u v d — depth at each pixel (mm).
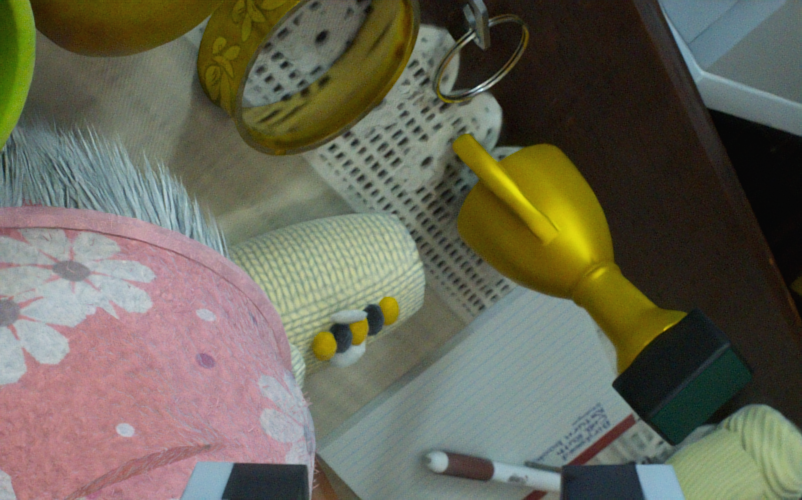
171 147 505
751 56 739
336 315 536
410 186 594
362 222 559
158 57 475
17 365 372
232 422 389
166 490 369
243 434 389
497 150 610
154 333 390
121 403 374
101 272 390
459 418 730
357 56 516
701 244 766
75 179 404
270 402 402
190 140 508
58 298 384
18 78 328
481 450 766
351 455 696
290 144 504
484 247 593
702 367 539
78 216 393
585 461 845
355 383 668
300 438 409
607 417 824
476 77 573
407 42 501
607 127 646
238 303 416
